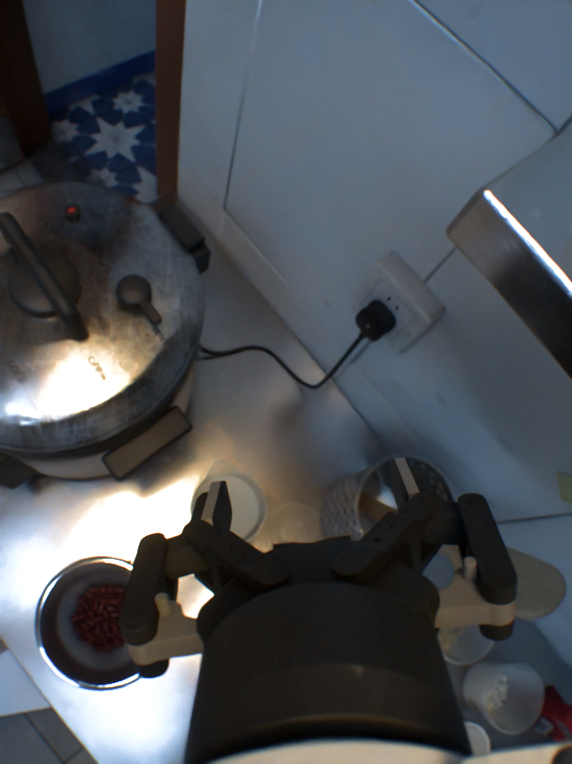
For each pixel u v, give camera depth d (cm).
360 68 41.4
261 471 74.3
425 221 46.7
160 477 71.0
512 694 70.5
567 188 14.9
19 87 150.1
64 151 179.4
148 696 61.3
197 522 21.8
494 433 56.9
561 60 28.5
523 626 74.4
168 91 68.6
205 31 54.1
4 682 121.1
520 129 33.7
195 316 51.9
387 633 12.3
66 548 65.3
